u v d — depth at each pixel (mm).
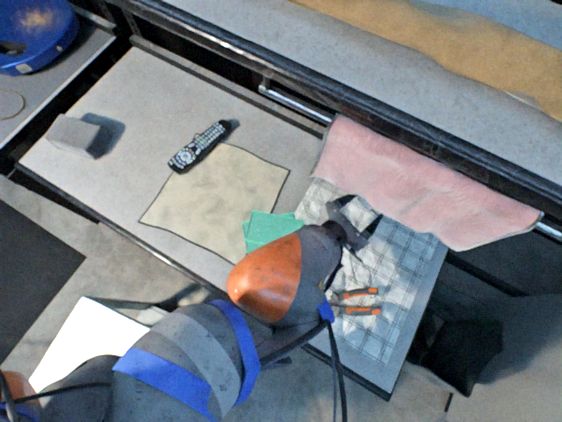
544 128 323
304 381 1383
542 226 369
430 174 389
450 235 486
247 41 356
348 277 777
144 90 965
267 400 1354
